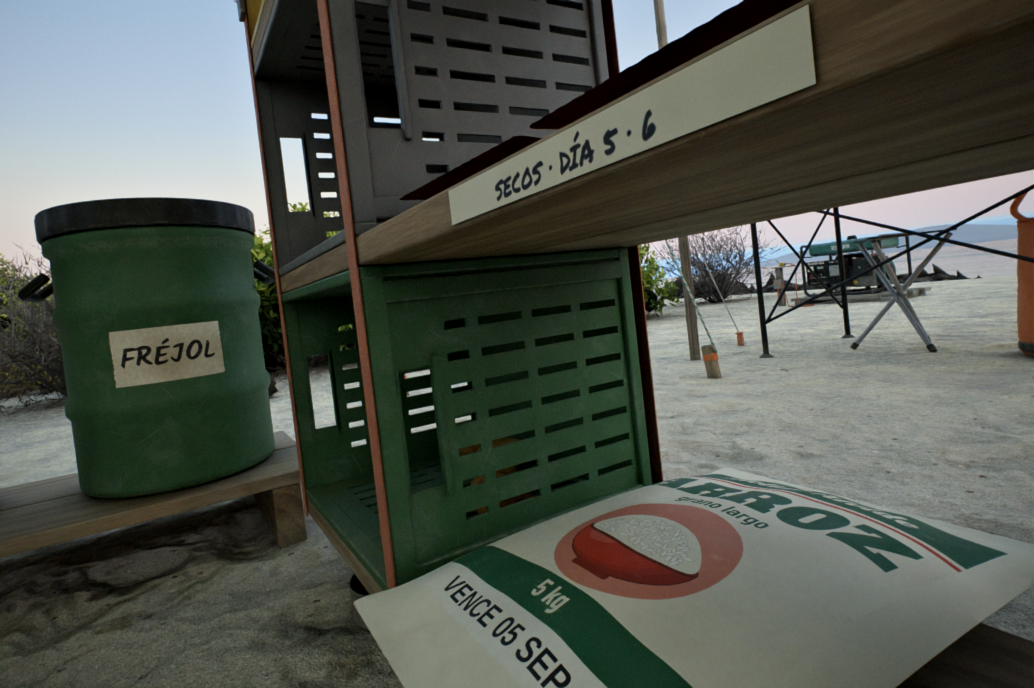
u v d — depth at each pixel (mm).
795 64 137
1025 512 740
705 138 165
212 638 659
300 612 695
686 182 237
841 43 129
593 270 593
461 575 397
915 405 1308
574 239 452
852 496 850
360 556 574
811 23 134
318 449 827
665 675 269
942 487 846
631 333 616
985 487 829
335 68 466
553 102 582
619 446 611
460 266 516
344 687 546
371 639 617
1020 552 374
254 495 1161
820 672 268
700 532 375
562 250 563
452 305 517
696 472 1029
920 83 133
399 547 478
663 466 1082
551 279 566
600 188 228
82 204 820
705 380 1893
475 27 539
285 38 698
